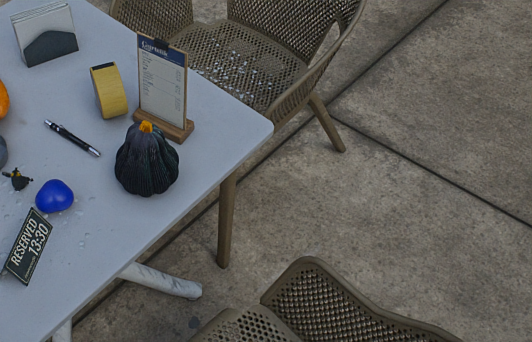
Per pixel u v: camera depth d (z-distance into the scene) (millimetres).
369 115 2338
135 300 1901
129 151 1190
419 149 2230
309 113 2353
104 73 1315
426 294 1884
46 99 1424
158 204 1235
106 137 1348
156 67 1263
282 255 1981
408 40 2588
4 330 1082
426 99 2379
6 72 1483
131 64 1487
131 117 1382
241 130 1348
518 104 2349
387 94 2402
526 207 2065
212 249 2003
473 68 2475
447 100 2373
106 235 1194
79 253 1172
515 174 2150
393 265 1948
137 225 1206
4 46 1541
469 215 2053
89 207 1236
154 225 1205
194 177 1274
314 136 2282
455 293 1883
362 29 2639
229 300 1891
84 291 1123
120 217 1219
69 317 1104
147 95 1327
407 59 2518
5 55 1521
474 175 2152
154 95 1314
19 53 1524
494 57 2510
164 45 1211
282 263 1964
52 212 1214
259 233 2034
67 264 1158
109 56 1507
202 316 1862
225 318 1390
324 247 1995
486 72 2459
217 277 1940
